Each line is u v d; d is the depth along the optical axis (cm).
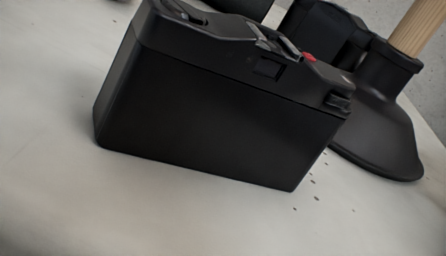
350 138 29.3
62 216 14.1
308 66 18.0
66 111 18.6
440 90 73.7
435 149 42.2
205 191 18.6
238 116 18.5
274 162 20.4
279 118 19.1
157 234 15.2
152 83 16.6
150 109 17.2
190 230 16.2
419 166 33.0
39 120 17.3
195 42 16.1
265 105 18.5
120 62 17.1
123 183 16.6
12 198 13.8
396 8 69.4
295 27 44.6
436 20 30.0
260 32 17.5
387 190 28.2
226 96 17.8
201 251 15.5
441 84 73.3
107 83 17.9
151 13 15.5
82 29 26.2
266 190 21.1
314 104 19.2
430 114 75.5
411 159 31.3
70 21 26.4
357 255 20.2
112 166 17.1
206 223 16.9
